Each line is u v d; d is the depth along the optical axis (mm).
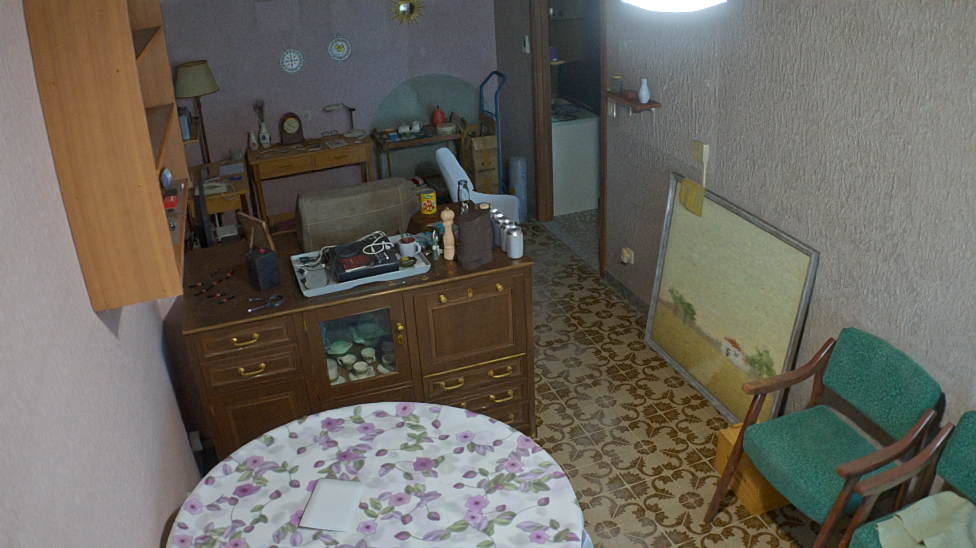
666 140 3923
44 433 1270
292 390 2985
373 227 3326
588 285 4903
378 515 2056
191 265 3260
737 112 3290
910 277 2479
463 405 3286
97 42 1628
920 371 2390
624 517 3002
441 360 3175
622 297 4730
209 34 5304
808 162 2904
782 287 3146
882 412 2497
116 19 1624
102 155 1735
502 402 3367
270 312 2824
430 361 3152
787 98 2944
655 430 3509
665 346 4073
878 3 2351
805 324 3108
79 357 1646
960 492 2232
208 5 5217
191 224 4675
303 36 5555
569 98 8819
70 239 1763
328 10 5541
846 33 2539
